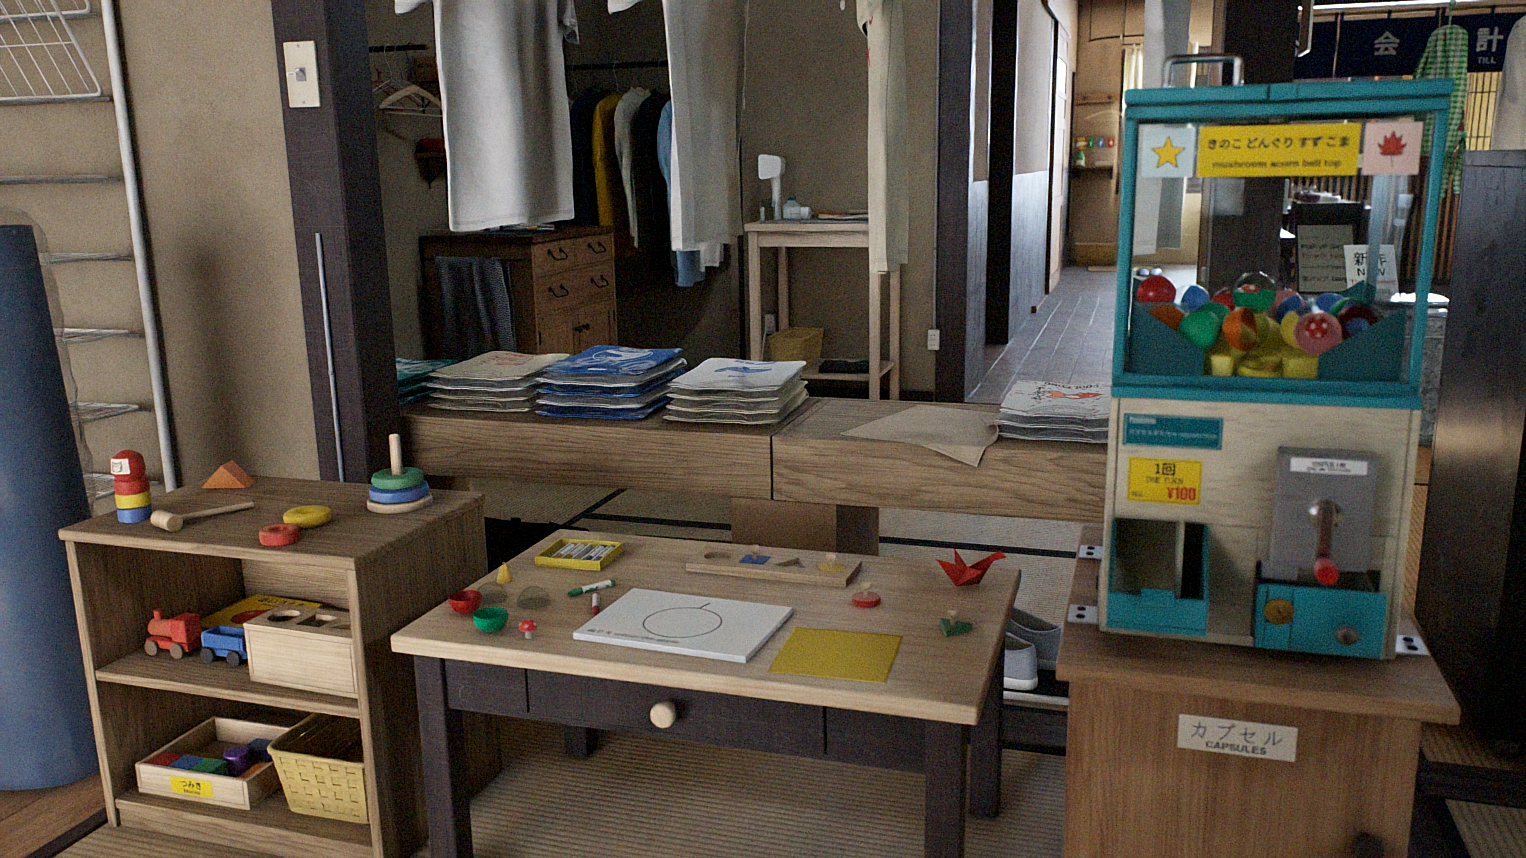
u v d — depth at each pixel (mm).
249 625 1760
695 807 1922
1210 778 1310
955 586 1761
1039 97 7695
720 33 2198
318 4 2221
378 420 2437
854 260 5060
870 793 1955
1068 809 1370
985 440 2236
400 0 2101
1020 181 6792
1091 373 5673
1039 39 7491
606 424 2437
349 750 1995
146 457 2597
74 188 2498
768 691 1453
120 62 2373
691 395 2447
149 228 2461
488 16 2219
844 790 1966
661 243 4950
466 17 2198
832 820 1877
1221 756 1301
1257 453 1238
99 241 2508
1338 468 1188
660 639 1562
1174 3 1866
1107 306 8164
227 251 2413
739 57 2303
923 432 2310
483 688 1619
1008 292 6548
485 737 1992
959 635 1580
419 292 4300
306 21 2237
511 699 1609
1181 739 1311
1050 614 2704
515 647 1567
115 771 1881
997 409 2516
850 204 5013
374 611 1680
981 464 2190
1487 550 2077
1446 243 9040
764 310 5232
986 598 1711
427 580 1803
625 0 1963
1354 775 1262
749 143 5090
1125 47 10915
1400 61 7729
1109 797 1351
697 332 5352
